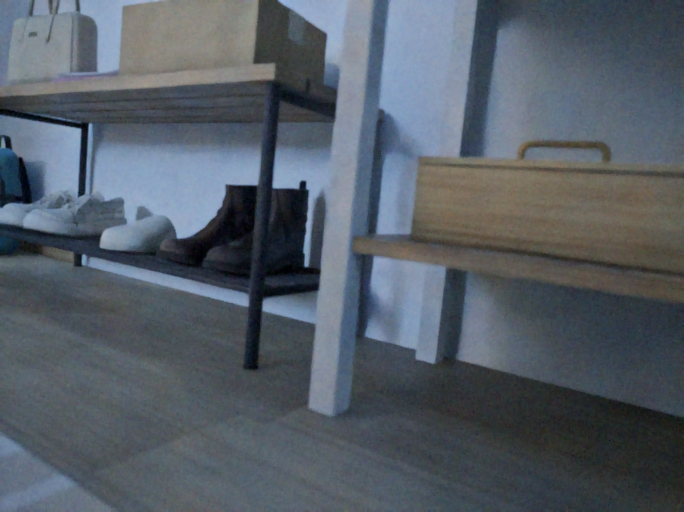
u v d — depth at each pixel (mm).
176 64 884
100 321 977
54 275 1386
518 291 889
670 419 749
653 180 512
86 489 436
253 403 661
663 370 776
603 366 820
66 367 723
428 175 641
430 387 787
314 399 656
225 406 643
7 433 525
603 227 537
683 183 498
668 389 773
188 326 1002
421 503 471
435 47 960
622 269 505
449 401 735
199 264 957
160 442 537
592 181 541
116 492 443
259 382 738
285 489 473
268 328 1046
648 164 514
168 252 930
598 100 814
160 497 442
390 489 490
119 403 622
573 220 552
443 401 733
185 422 589
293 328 1065
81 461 486
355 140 613
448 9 944
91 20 1167
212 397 668
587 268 486
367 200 643
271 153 758
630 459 605
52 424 553
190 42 867
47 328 899
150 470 482
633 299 795
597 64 814
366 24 601
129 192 1470
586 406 770
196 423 589
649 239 515
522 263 518
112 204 1335
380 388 761
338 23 1074
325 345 644
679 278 463
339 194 628
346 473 511
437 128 961
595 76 816
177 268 931
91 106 1176
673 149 762
